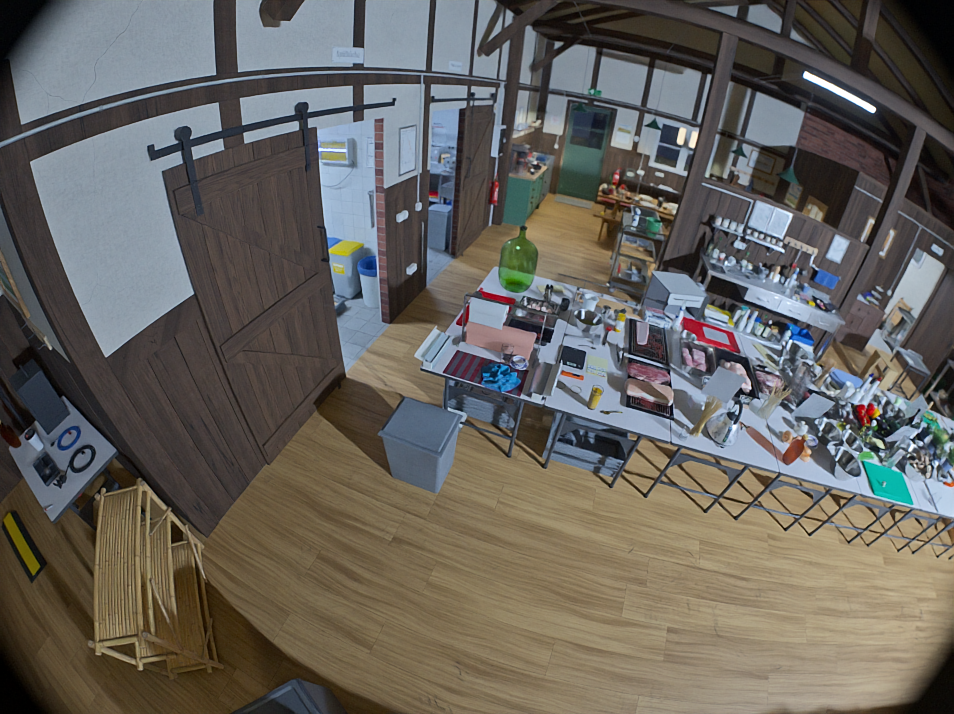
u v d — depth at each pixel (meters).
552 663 1.730
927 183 4.104
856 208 3.923
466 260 5.335
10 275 1.038
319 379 2.942
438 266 5.126
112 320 1.227
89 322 1.116
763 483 2.718
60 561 1.560
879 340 5.198
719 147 6.633
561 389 2.370
